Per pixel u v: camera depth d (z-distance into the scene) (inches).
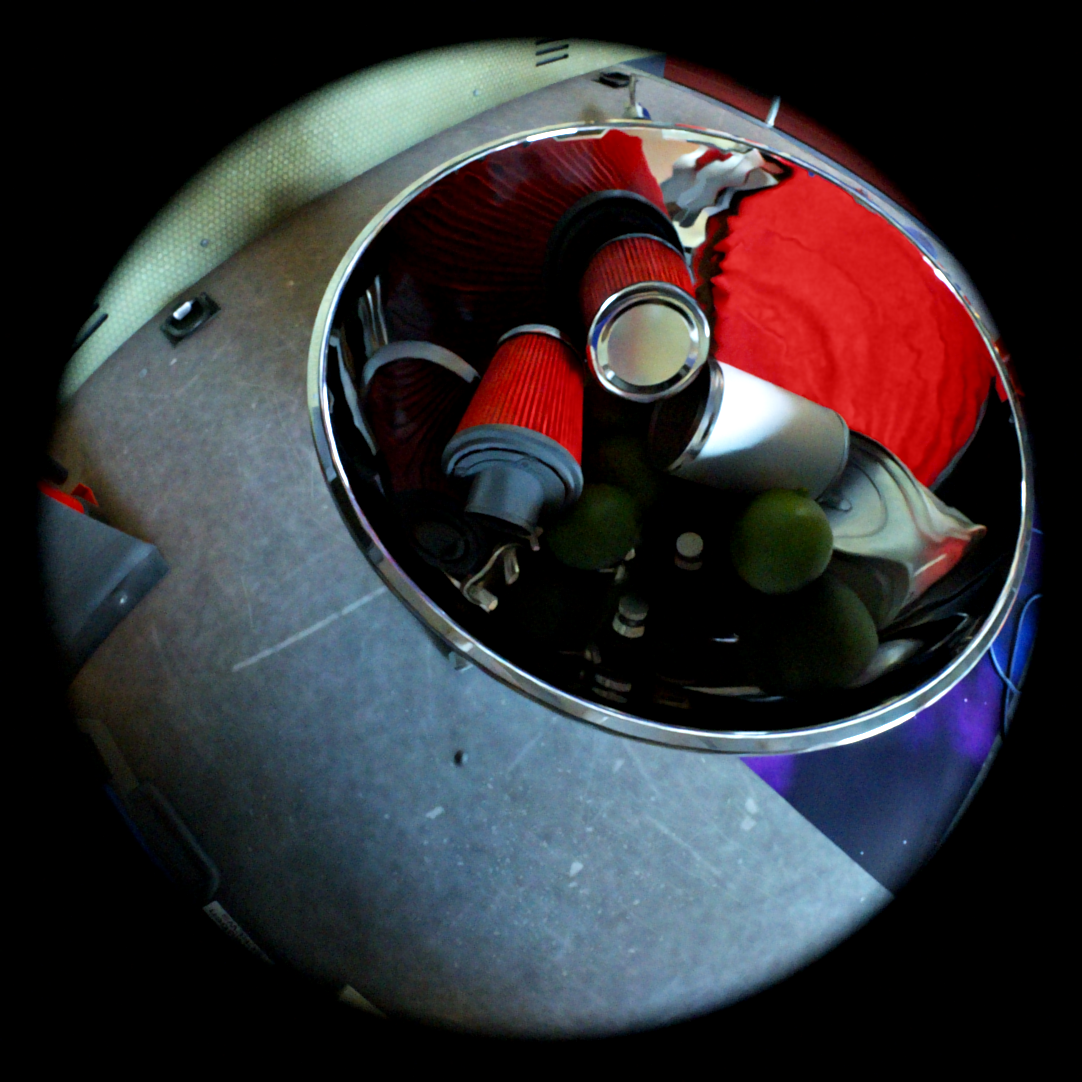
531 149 10.22
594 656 9.73
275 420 17.97
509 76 24.60
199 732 14.09
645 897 12.72
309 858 12.95
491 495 9.68
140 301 19.02
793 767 13.88
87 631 14.95
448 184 9.70
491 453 9.53
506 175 10.53
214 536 16.35
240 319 19.83
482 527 12.02
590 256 12.19
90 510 15.19
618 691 8.12
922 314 9.86
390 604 15.60
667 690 8.65
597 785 13.81
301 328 19.55
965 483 8.85
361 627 15.34
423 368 11.58
